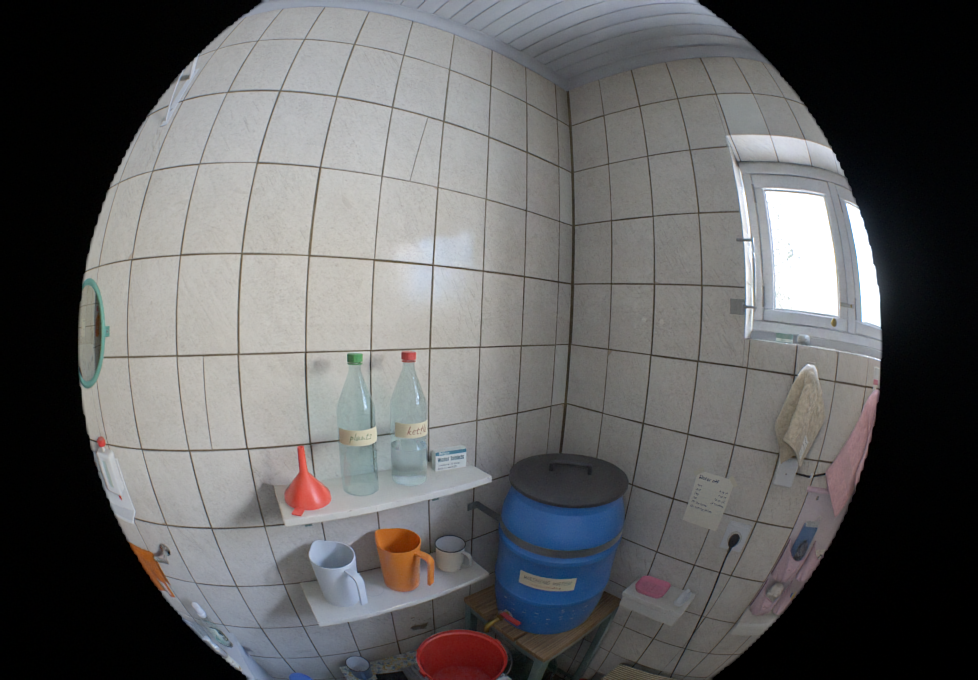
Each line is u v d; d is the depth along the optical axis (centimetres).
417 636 95.1
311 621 71.2
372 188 76.4
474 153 92.3
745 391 73.2
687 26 50.9
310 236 69.4
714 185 76.0
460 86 86.4
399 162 79.4
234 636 50.4
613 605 93.6
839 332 52.2
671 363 92.3
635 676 73.5
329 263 72.8
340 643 76.5
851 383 42.2
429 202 85.9
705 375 83.5
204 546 53.7
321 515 59.9
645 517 96.2
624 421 105.2
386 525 86.4
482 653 83.9
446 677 78.8
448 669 83.4
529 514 84.2
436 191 86.7
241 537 61.3
